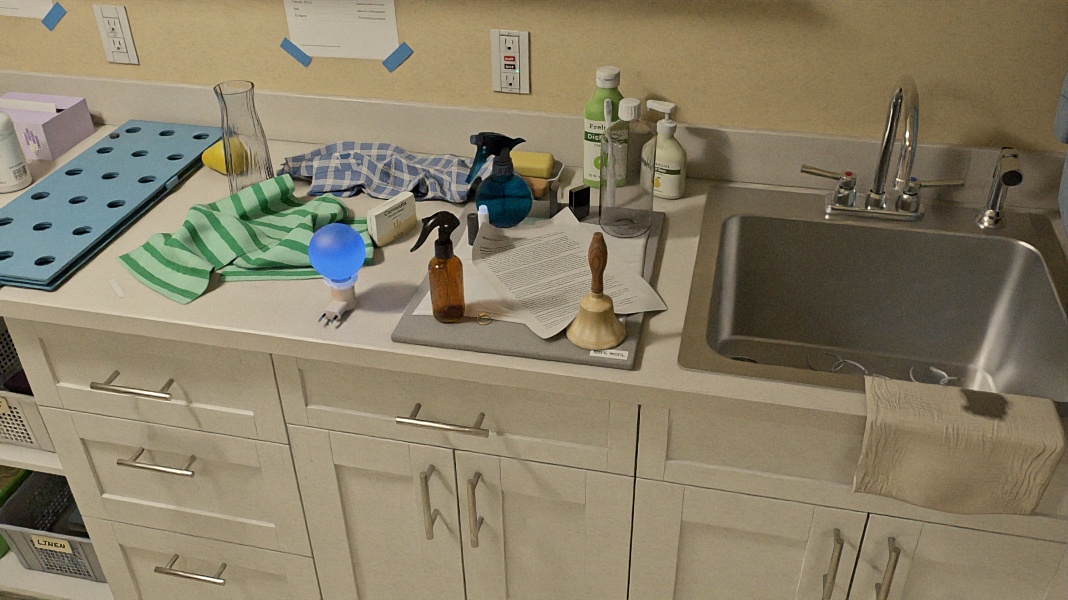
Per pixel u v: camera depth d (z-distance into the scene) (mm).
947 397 1206
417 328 1338
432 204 1670
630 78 1685
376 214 1515
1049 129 1568
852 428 1210
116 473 1665
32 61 1959
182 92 1893
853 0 1528
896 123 1521
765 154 1684
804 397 1221
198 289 1440
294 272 1485
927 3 1506
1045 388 1387
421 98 1801
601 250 1233
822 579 1401
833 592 1411
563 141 1760
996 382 1612
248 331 1362
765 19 1576
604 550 1475
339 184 1706
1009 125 1579
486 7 1675
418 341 1320
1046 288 1447
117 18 1851
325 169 1714
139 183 1698
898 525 1312
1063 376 1327
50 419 1613
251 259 1496
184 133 1878
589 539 1469
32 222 1584
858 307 1663
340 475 1533
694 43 1625
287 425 1486
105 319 1414
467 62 1739
